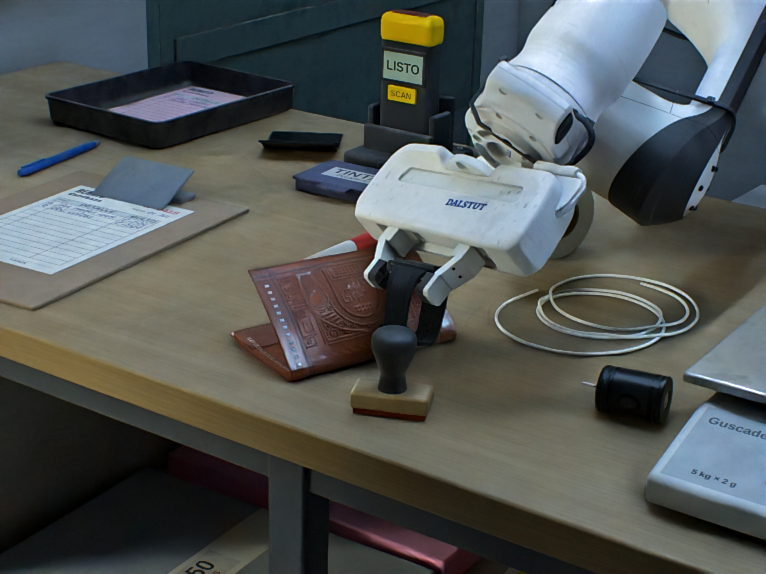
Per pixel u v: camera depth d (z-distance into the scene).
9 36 1.984
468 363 1.155
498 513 0.963
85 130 1.731
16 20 1.988
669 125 1.183
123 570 1.453
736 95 1.233
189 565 1.463
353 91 2.713
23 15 1.996
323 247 1.391
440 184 1.135
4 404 1.475
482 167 1.100
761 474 0.930
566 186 1.059
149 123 1.655
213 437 1.139
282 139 1.707
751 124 2.947
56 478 1.566
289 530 1.115
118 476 1.652
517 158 1.145
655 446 1.034
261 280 1.131
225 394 1.091
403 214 1.131
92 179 1.552
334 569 1.466
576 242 1.388
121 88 1.852
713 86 1.232
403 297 1.078
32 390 1.504
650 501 0.945
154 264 1.336
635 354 1.181
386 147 1.609
